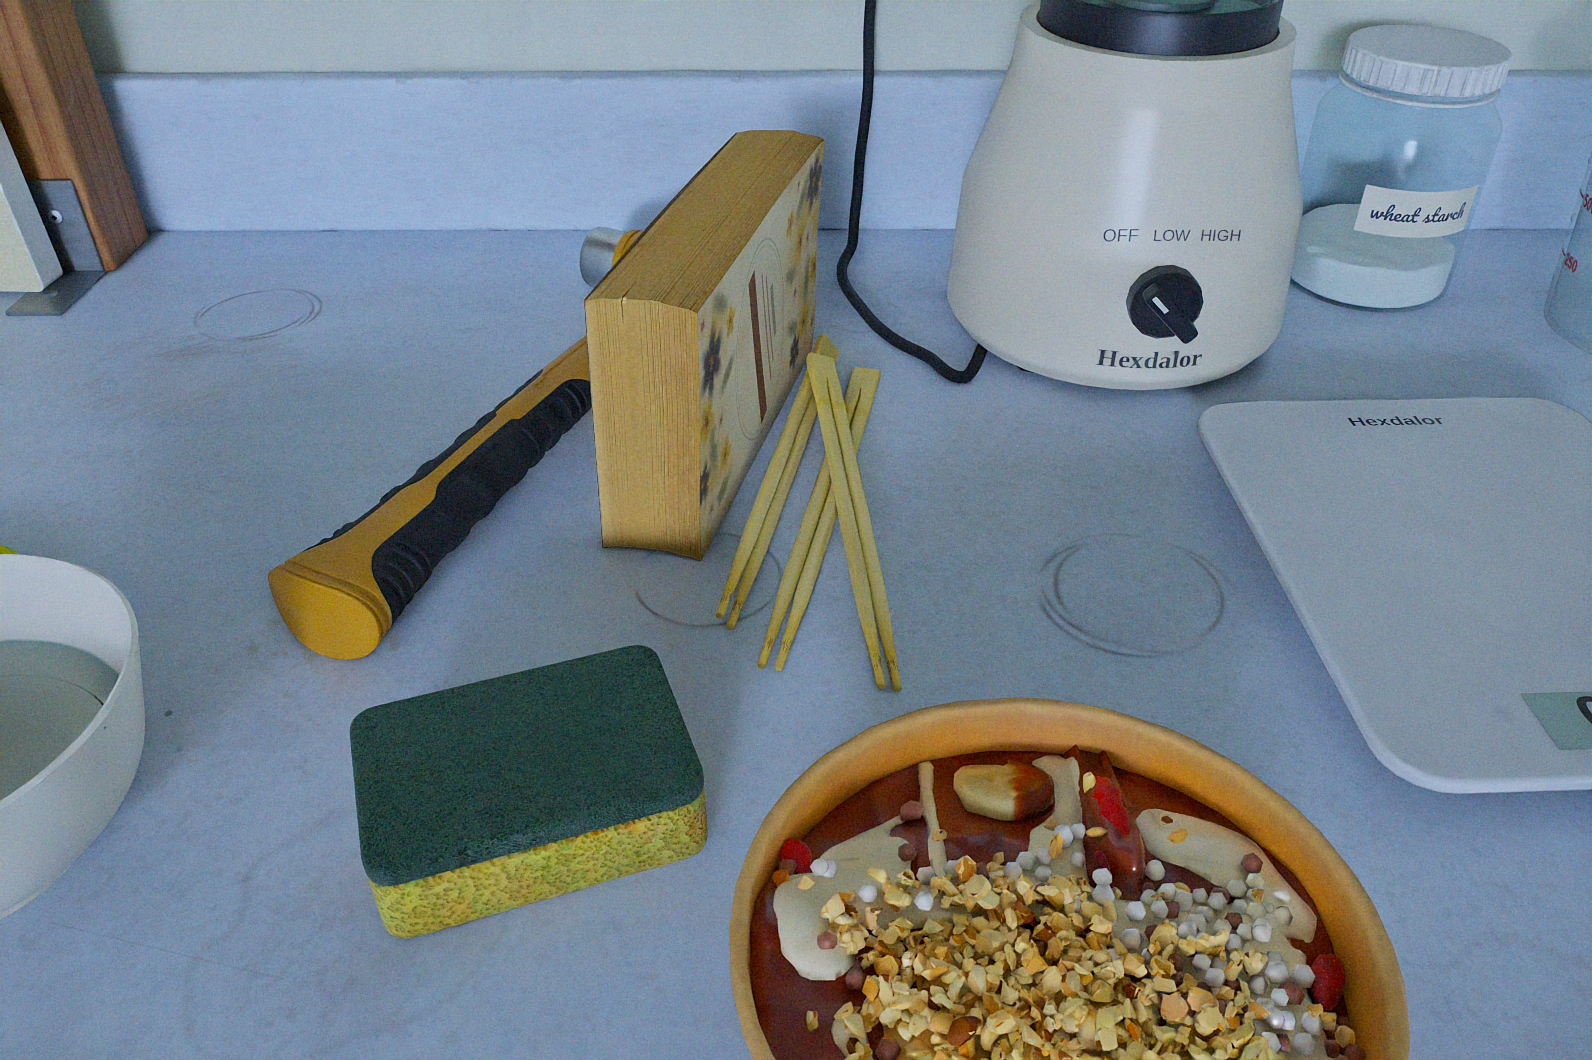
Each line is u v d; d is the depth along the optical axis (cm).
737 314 46.2
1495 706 38.8
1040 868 29.6
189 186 71.6
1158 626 44.6
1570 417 52.7
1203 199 52.0
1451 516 46.9
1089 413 56.5
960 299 60.4
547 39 68.3
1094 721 33.2
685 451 44.7
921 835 31.4
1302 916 29.4
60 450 54.2
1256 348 57.3
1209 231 52.6
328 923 34.6
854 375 58.2
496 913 34.6
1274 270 55.5
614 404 44.2
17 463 53.4
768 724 40.7
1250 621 44.8
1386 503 47.6
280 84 68.0
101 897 35.3
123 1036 31.8
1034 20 54.8
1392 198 60.4
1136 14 50.0
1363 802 38.0
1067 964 27.0
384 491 51.6
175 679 42.5
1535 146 69.9
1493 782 36.4
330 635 42.5
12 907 34.8
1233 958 27.3
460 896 33.7
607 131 69.6
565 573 47.2
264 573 47.2
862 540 47.5
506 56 68.9
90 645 38.8
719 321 43.9
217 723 40.8
